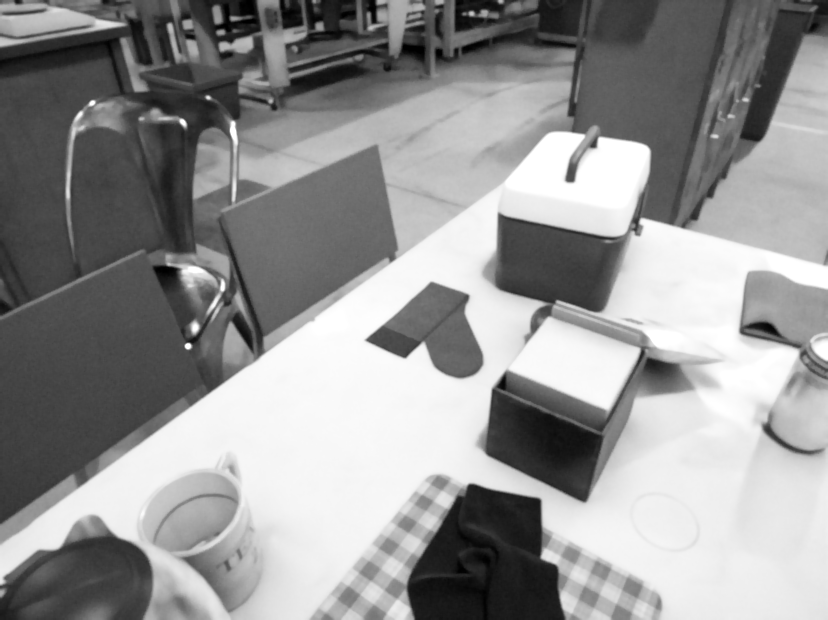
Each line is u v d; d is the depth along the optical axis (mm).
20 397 747
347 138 3597
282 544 528
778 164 3257
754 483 582
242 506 450
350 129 3739
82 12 6671
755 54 2452
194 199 2861
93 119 1366
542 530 535
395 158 3316
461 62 5293
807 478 587
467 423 651
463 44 5389
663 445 624
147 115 1384
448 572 501
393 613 474
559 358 571
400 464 604
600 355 574
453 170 3169
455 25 6108
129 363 863
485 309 832
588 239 757
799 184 3026
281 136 3632
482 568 486
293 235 1090
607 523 546
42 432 777
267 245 1046
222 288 1407
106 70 1800
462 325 796
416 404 676
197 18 4071
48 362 769
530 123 3838
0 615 272
